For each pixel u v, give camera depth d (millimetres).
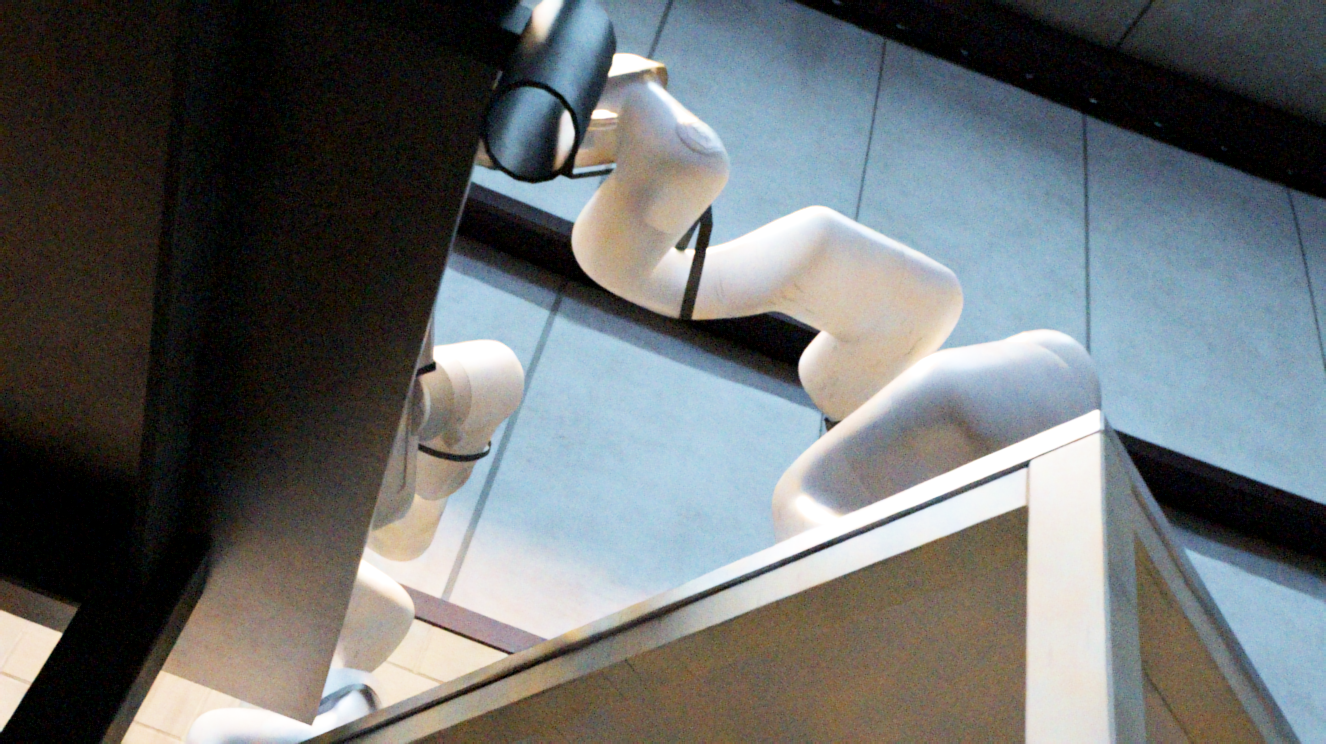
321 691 1156
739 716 792
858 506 955
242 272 870
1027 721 527
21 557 1031
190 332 870
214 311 897
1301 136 6139
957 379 907
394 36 740
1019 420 925
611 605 3766
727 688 778
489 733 813
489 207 4401
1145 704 713
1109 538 567
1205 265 5658
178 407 909
